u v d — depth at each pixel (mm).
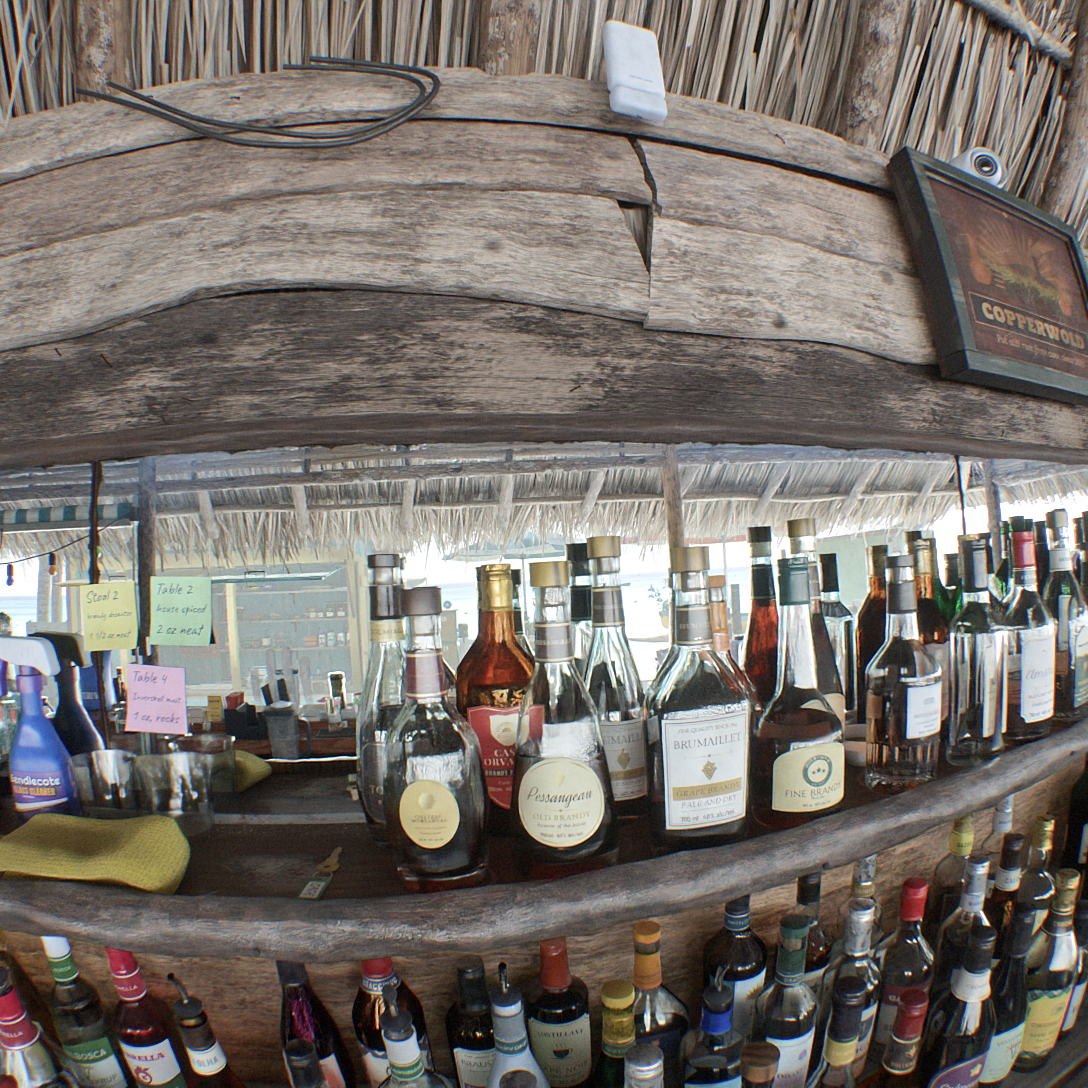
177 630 555
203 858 460
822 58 873
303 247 650
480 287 692
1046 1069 422
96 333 606
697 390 770
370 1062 483
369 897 422
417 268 683
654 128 767
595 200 760
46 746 463
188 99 624
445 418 631
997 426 913
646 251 800
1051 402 976
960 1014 419
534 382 722
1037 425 951
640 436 683
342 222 668
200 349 631
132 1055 408
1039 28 760
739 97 913
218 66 721
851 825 471
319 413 667
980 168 865
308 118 661
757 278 792
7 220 551
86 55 543
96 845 393
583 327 745
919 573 709
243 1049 540
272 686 577
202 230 628
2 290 553
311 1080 390
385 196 689
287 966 493
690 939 695
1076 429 991
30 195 567
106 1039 426
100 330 608
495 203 722
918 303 865
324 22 717
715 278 774
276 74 667
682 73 863
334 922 366
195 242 623
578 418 667
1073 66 804
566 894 411
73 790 479
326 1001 581
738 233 799
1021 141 999
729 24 815
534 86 746
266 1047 549
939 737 696
